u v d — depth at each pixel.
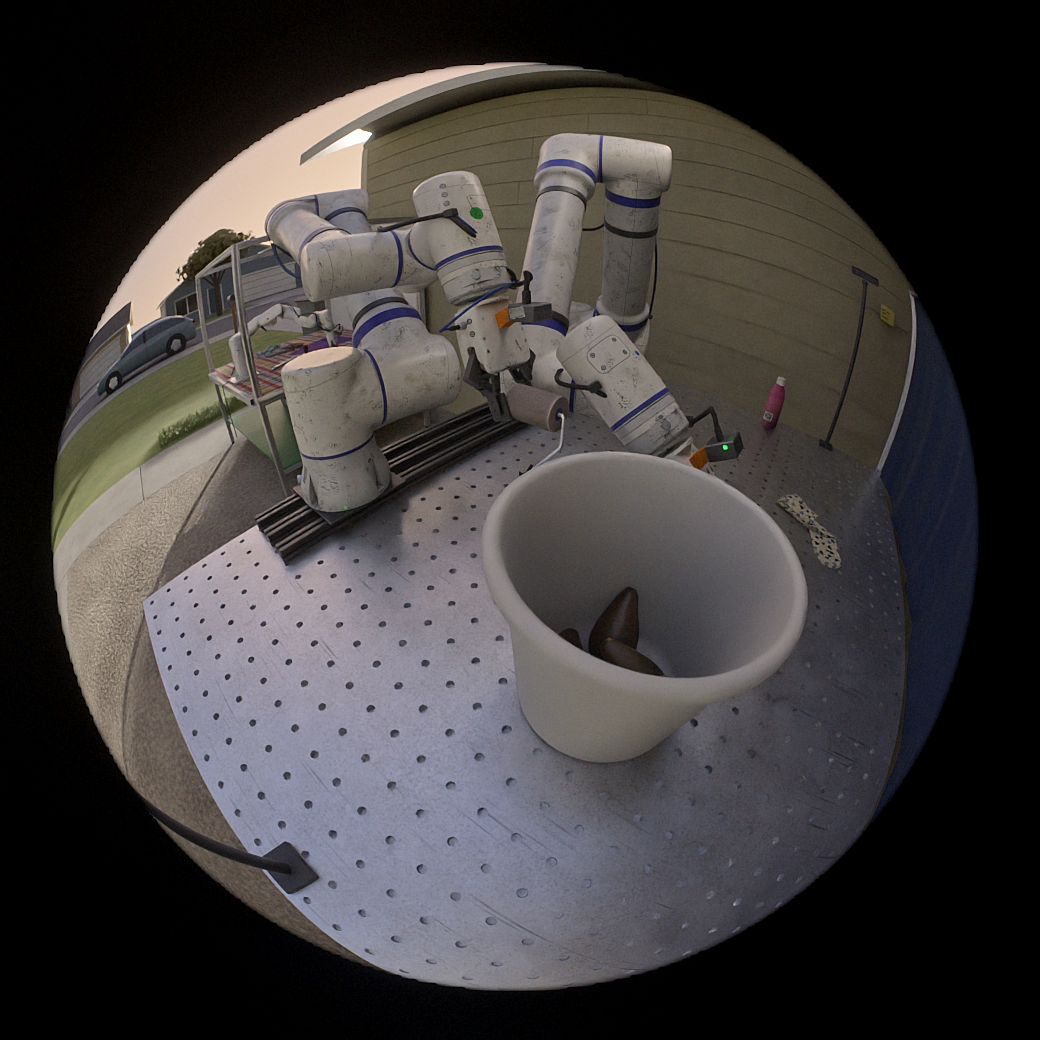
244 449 2.857
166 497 2.319
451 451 0.933
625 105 0.969
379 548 0.705
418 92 1.044
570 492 0.438
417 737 0.442
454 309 2.406
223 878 0.569
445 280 0.459
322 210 0.685
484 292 0.461
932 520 0.559
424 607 0.606
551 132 1.301
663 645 0.531
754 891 0.242
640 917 0.255
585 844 0.340
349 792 0.374
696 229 1.282
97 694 0.949
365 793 0.376
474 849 0.335
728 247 1.242
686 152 1.033
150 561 1.782
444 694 0.493
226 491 2.372
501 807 0.378
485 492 0.848
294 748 0.406
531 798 0.387
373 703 0.473
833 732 0.404
